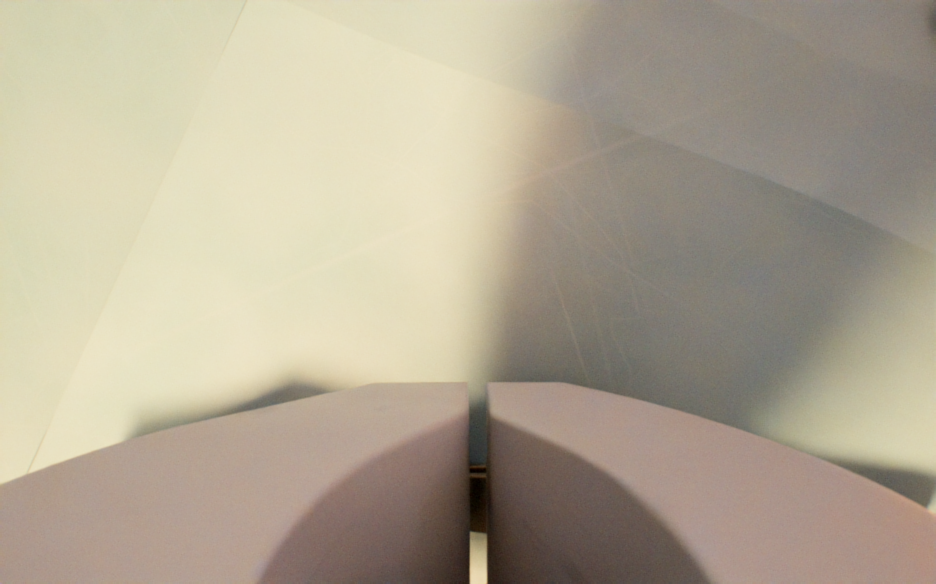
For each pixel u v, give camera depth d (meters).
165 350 0.119
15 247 0.121
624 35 0.113
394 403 0.064
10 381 0.121
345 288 0.117
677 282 0.113
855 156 0.111
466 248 0.116
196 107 0.118
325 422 0.054
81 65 0.120
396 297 0.117
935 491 0.111
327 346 0.117
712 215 0.113
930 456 0.111
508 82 0.115
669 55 0.112
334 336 0.117
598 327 0.114
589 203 0.114
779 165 0.112
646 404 0.063
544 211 0.115
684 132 0.113
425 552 0.053
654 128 0.113
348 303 0.117
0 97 0.121
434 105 0.116
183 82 0.118
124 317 0.120
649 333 0.114
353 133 0.117
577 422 0.053
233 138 0.118
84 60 0.119
